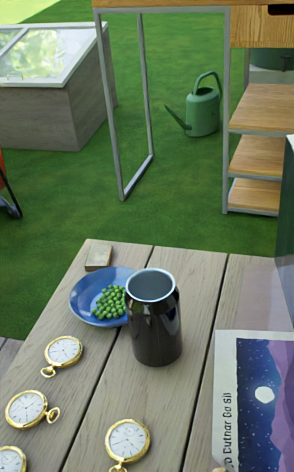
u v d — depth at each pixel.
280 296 0.674
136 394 0.570
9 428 0.549
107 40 3.323
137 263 0.765
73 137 2.984
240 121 2.067
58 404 0.569
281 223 0.670
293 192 0.586
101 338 0.646
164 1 1.849
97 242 0.820
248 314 0.652
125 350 0.625
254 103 2.211
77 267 0.771
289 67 3.005
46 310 0.698
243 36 1.822
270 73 3.066
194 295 0.695
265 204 2.266
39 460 0.515
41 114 2.947
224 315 0.659
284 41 1.783
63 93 2.818
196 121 2.996
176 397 0.562
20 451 0.516
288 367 0.577
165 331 0.554
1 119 3.052
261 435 0.511
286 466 0.483
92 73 3.129
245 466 0.486
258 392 0.553
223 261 0.750
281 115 2.079
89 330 0.659
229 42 1.856
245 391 0.556
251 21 1.781
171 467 0.496
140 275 0.575
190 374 0.586
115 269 0.723
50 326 0.672
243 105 2.204
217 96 2.994
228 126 2.065
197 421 0.535
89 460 0.510
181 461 0.502
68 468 0.505
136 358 0.600
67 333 0.658
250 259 0.748
